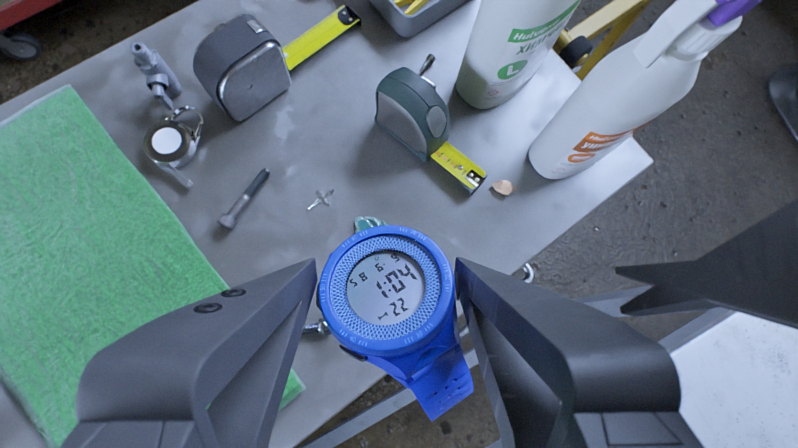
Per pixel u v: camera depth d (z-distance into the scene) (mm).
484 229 415
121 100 422
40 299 369
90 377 68
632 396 71
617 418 71
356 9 464
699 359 388
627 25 858
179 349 74
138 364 70
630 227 1338
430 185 422
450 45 461
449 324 129
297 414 366
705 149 1420
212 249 394
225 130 422
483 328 122
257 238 399
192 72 434
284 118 429
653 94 293
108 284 375
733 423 377
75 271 376
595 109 314
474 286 124
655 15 1533
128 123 417
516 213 421
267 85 404
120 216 389
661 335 1265
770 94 1475
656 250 1326
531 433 100
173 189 405
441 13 456
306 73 442
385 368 130
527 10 307
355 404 1166
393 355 125
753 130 1449
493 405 113
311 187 414
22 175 392
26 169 393
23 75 1326
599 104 310
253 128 424
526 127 444
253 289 107
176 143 397
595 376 71
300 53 436
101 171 398
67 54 1352
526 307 95
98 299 372
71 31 1372
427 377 134
